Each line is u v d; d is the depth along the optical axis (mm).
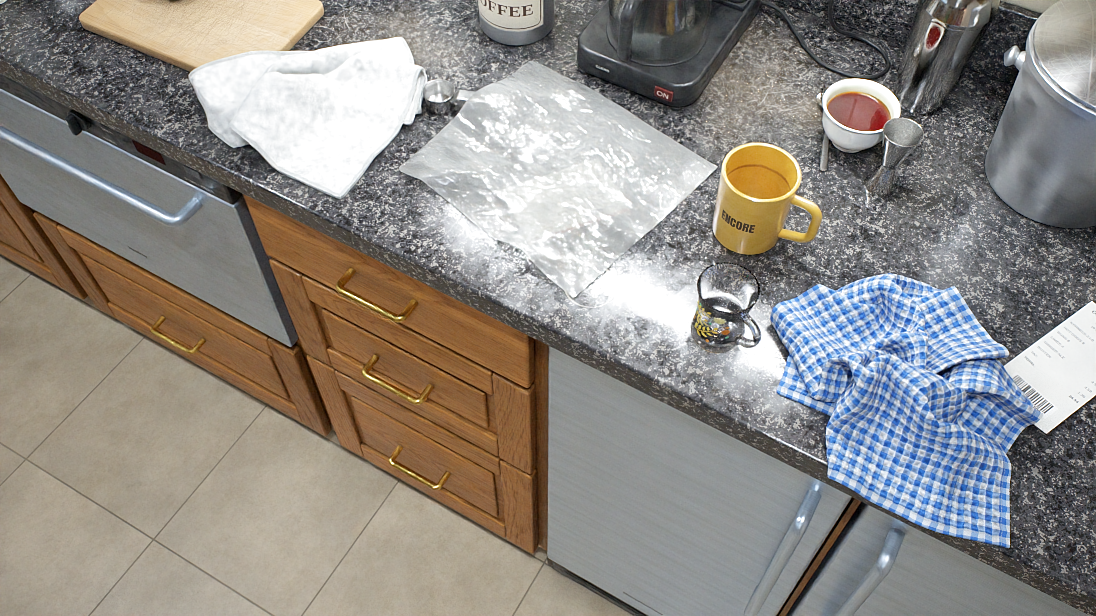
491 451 1479
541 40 1313
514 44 1303
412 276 1137
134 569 1848
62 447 1987
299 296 1420
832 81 1269
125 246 1646
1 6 1346
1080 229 1135
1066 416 998
